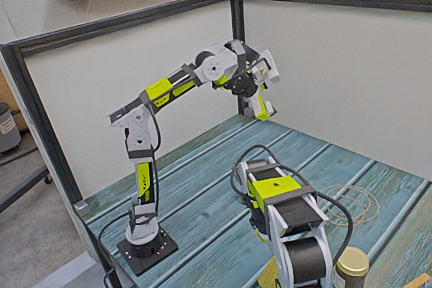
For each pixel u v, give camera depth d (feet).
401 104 3.596
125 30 3.675
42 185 8.631
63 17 4.563
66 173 3.645
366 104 3.898
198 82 2.513
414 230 3.182
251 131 5.001
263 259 3.068
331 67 4.025
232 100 5.321
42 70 3.222
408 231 3.179
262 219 2.330
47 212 7.728
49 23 4.465
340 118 4.249
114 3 4.998
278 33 4.383
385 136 3.898
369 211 3.438
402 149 3.813
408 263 2.892
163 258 3.158
